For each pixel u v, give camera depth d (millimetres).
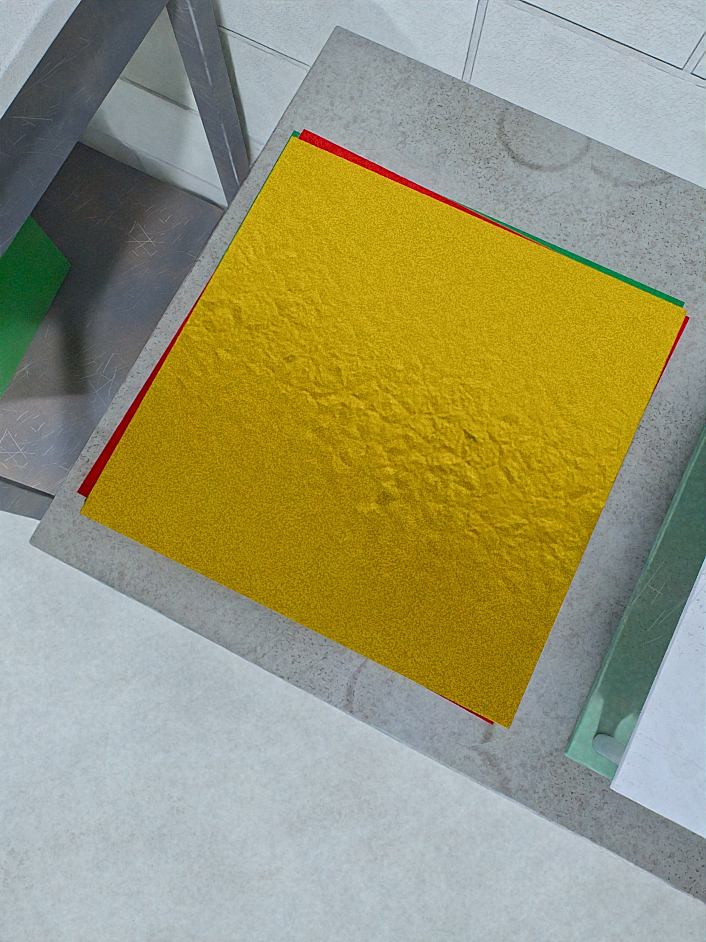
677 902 1248
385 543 649
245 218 709
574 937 1238
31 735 1299
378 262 701
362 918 1243
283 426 669
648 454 683
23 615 1339
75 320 1238
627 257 721
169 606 656
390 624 635
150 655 1326
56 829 1270
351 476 660
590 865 1259
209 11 795
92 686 1315
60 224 1272
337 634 634
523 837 1268
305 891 1251
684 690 523
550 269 699
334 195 714
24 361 1224
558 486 659
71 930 1240
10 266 1098
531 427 669
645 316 690
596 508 655
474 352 683
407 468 662
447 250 703
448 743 633
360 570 644
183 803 1278
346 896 1249
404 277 698
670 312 691
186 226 1272
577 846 1265
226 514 654
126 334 1234
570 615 654
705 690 523
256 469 662
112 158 1297
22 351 1218
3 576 1353
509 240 705
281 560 646
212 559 646
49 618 1338
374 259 701
